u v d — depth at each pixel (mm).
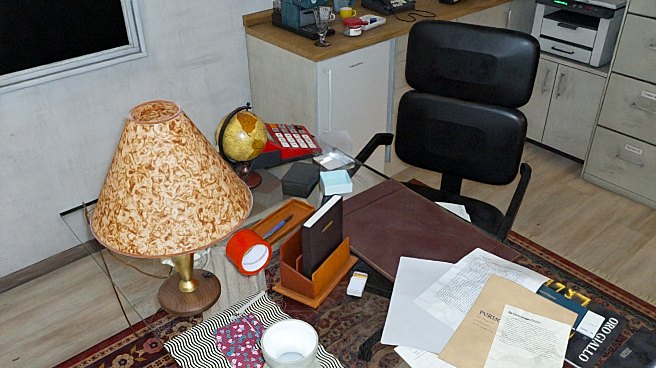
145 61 2506
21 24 2109
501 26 3293
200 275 1415
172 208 1107
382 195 1746
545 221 2909
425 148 2184
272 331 1040
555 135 3382
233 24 2725
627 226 2867
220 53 2744
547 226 2873
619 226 2868
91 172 2553
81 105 2397
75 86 2347
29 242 2492
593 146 3113
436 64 2036
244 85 2917
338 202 1367
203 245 1133
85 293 2490
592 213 2964
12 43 2115
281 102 2750
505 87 1962
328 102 2618
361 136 2875
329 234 1373
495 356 1218
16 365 2159
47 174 2421
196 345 1260
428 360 1222
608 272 2578
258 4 2772
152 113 1196
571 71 3157
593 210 2987
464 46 1967
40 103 2281
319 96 2564
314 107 2561
